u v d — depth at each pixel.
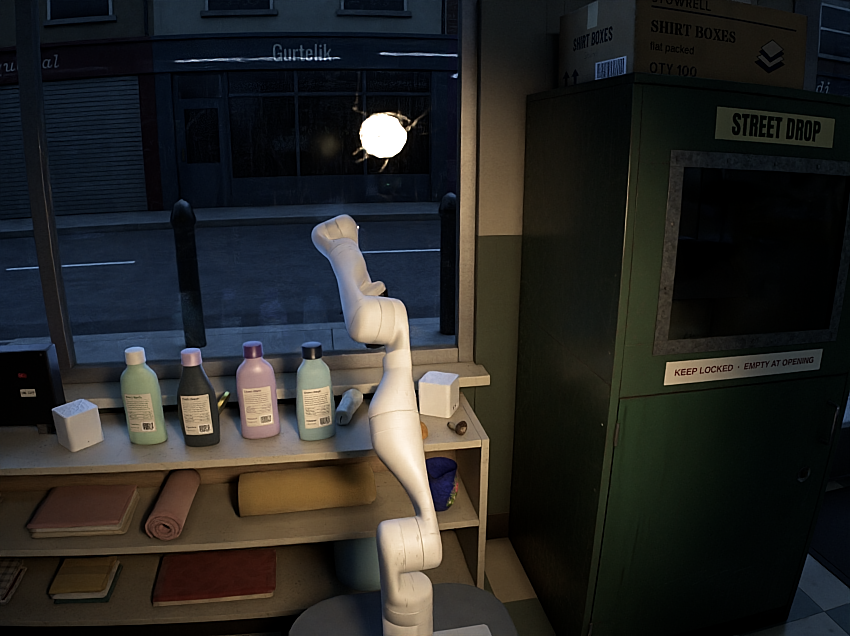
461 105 1.598
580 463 1.361
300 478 1.523
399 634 1.014
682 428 1.259
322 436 1.448
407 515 1.542
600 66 1.305
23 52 1.334
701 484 1.316
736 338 1.221
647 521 1.314
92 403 1.401
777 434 1.324
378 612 1.240
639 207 1.097
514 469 1.876
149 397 1.365
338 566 1.600
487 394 1.815
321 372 1.411
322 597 1.550
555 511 1.530
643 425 1.235
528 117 1.579
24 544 1.330
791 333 1.248
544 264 1.531
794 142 1.123
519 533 1.850
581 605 1.373
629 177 1.077
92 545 1.355
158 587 1.502
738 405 1.274
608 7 1.243
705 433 1.276
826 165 1.151
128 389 1.352
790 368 1.277
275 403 1.449
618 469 1.254
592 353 1.274
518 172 1.645
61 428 1.344
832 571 1.719
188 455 1.356
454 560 1.713
